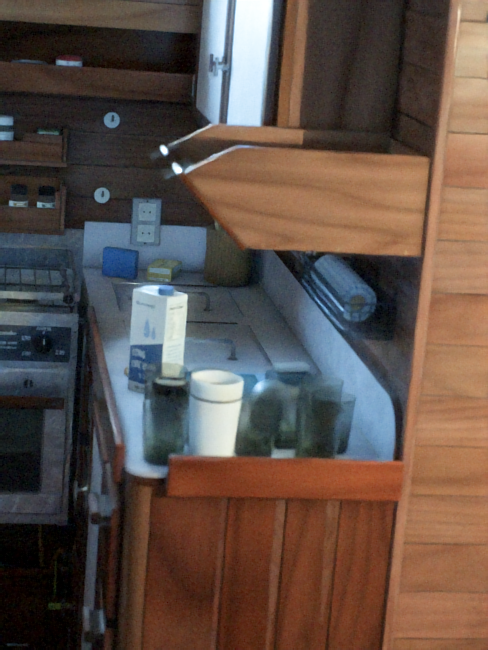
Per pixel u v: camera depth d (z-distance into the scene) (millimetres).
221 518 2658
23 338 3613
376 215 2569
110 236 4112
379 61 2805
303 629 2732
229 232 2536
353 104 2817
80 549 3624
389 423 2723
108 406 2839
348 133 2815
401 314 2729
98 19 3823
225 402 2624
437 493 2703
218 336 3530
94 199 4096
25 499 3677
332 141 2814
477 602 2766
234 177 2519
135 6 3828
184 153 2781
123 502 2693
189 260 4158
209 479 2612
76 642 3596
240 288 4025
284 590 2708
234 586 2693
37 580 3832
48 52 3983
